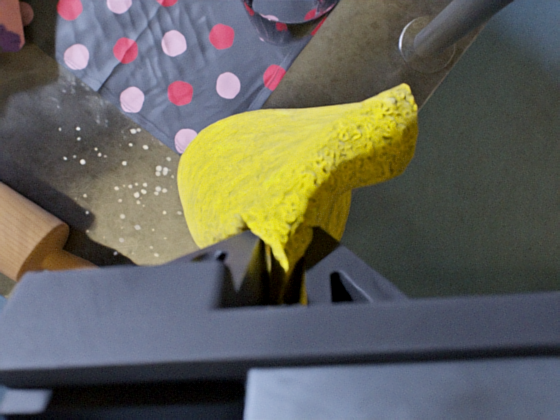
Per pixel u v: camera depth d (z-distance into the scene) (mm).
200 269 63
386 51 377
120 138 374
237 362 52
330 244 102
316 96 378
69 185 375
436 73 380
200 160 214
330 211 139
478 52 1278
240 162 159
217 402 58
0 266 327
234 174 148
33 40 366
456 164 1294
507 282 1318
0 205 328
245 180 133
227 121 248
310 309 55
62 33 366
